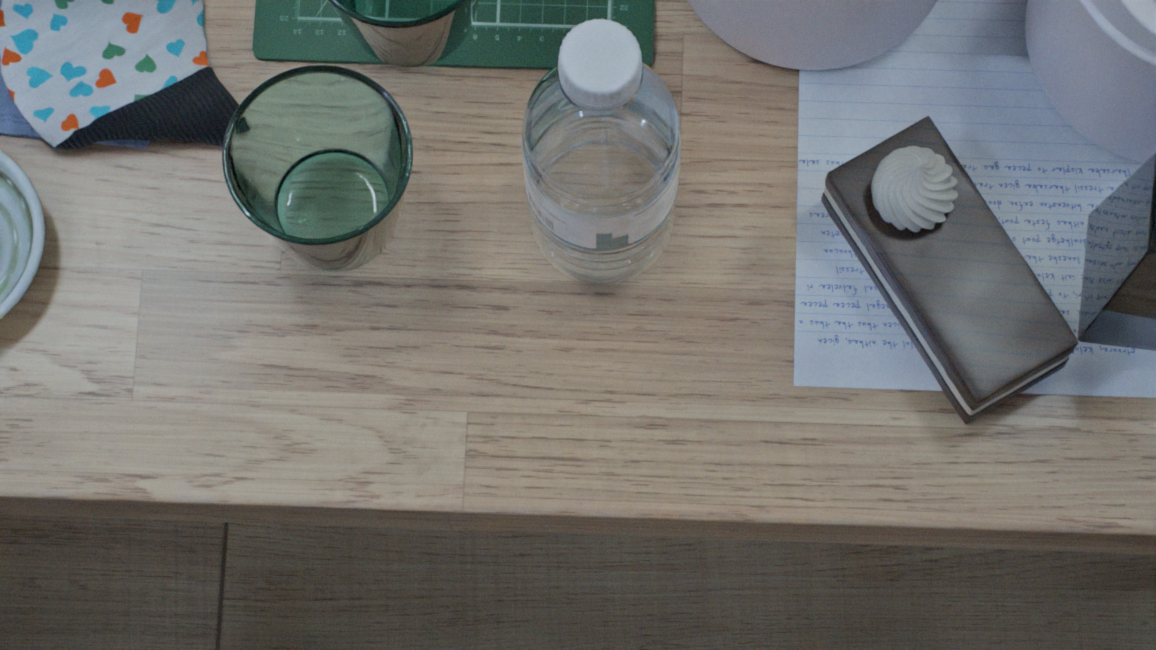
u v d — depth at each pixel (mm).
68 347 1282
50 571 2220
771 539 1293
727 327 1280
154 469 1267
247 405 1274
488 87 1312
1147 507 1256
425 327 1282
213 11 1324
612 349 1278
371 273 1289
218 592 2214
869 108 1307
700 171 1300
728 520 1259
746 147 1303
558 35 1315
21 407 1275
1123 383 1271
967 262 1243
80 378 1278
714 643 2198
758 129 1305
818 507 1258
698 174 1300
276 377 1277
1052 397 1270
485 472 1264
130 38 1314
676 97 1310
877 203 1244
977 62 1312
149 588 2215
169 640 2204
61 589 2216
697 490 1261
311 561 2220
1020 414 1268
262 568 2219
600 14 1318
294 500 1262
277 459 1267
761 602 2206
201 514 1287
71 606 2212
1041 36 1271
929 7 1300
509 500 1261
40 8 1311
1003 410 1269
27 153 1307
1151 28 1159
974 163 1299
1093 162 1298
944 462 1263
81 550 2224
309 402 1274
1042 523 1255
